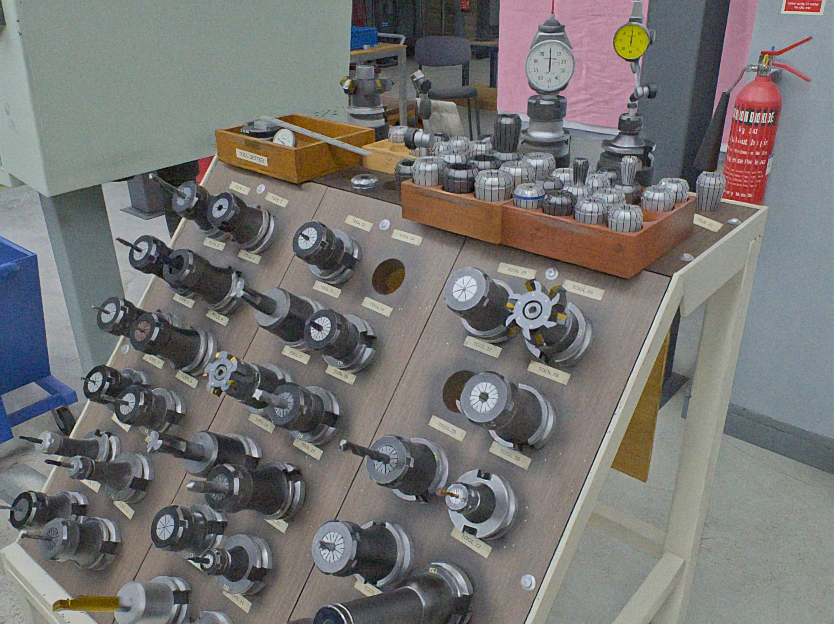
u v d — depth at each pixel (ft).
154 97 4.353
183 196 3.322
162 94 4.385
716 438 3.280
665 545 3.617
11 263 7.026
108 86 4.114
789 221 7.076
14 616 6.177
